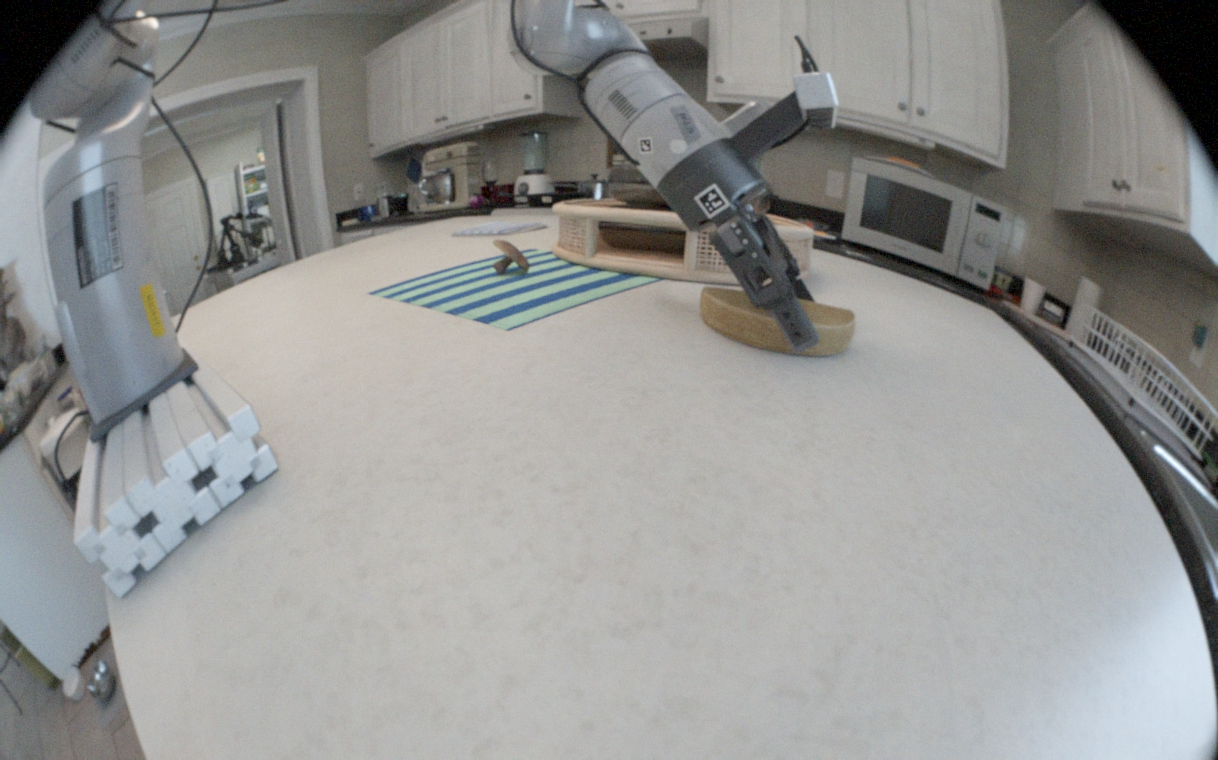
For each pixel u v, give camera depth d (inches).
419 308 14.88
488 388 9.41
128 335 5.61
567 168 71.74
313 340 12.96
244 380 10.66
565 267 19.61
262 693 3.57
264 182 126.56
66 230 2.57
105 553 3.60
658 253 21.23
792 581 5.26
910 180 32.07
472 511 6.30
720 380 9.85
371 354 11.38
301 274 27.10
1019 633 3.96
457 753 3.48
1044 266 33.60
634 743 3.66
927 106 26.76
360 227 78.39
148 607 4.02
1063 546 5.13
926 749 3.10
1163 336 13.01
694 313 13.97
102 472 4.76
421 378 9.92
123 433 5.58
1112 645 3.01
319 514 6.10
